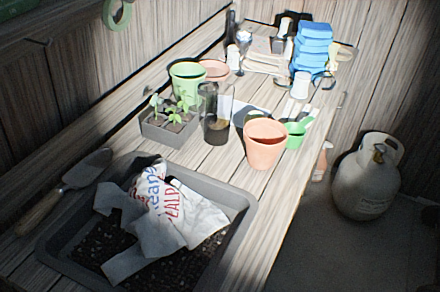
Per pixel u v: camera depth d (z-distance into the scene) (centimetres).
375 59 174.1
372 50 172.3
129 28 106.4
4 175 75.7
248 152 92.9
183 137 99.0
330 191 210.4
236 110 114.4
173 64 124.6
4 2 49.3
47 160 83.9
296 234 186.2
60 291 67.1
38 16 52.3
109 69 104.4
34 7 54.5
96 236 82.1
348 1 164.5
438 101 172.7
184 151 98.6
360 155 176.9
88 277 69.3
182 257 78.7
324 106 119.6
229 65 132.7
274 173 94.6
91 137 96.4
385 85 178.9
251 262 74.7
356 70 181.1
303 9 175.3
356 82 184.6
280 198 88.3
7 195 76.1
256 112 102.8
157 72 116.6
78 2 58.0
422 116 179.7
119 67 108.4
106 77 104.4
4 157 80.4
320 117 114.8
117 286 73.4
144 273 75.4
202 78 108.8
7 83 74.6
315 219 194.3
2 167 80.8
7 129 78.4
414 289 166.5
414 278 170.9
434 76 166.7
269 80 129.6
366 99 187.4
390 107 184.1
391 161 182.0
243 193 88.2
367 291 164.6
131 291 73.0
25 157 85.9
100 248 79.2
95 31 93.8
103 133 100.7
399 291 165.4
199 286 74.5
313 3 171.7
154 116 101.0
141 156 95.5
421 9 153.5
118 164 92.7
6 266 70.0
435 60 162.7
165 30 124.7
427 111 177.2
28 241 74.6
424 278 171.2
